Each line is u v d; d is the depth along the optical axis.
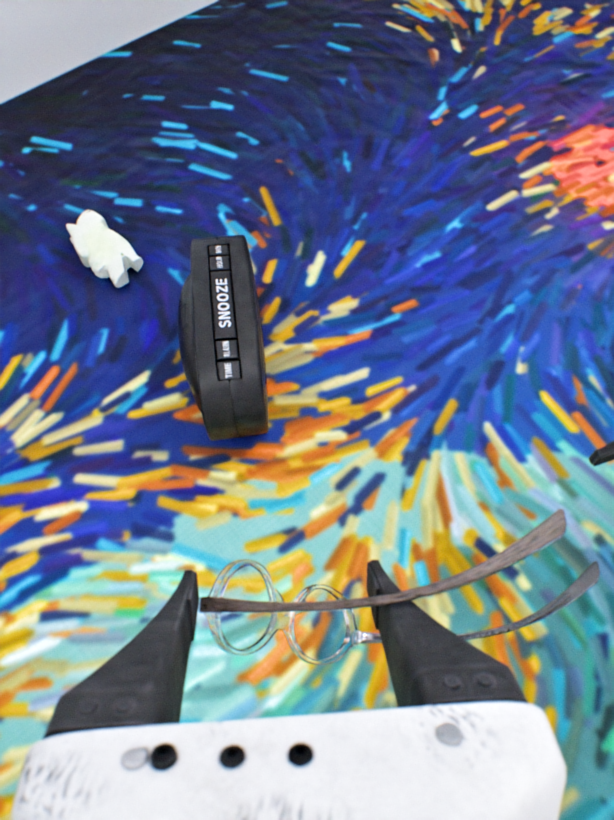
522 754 0.131
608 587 0.357
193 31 0.611
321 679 0.335
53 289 0.459
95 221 0.464
